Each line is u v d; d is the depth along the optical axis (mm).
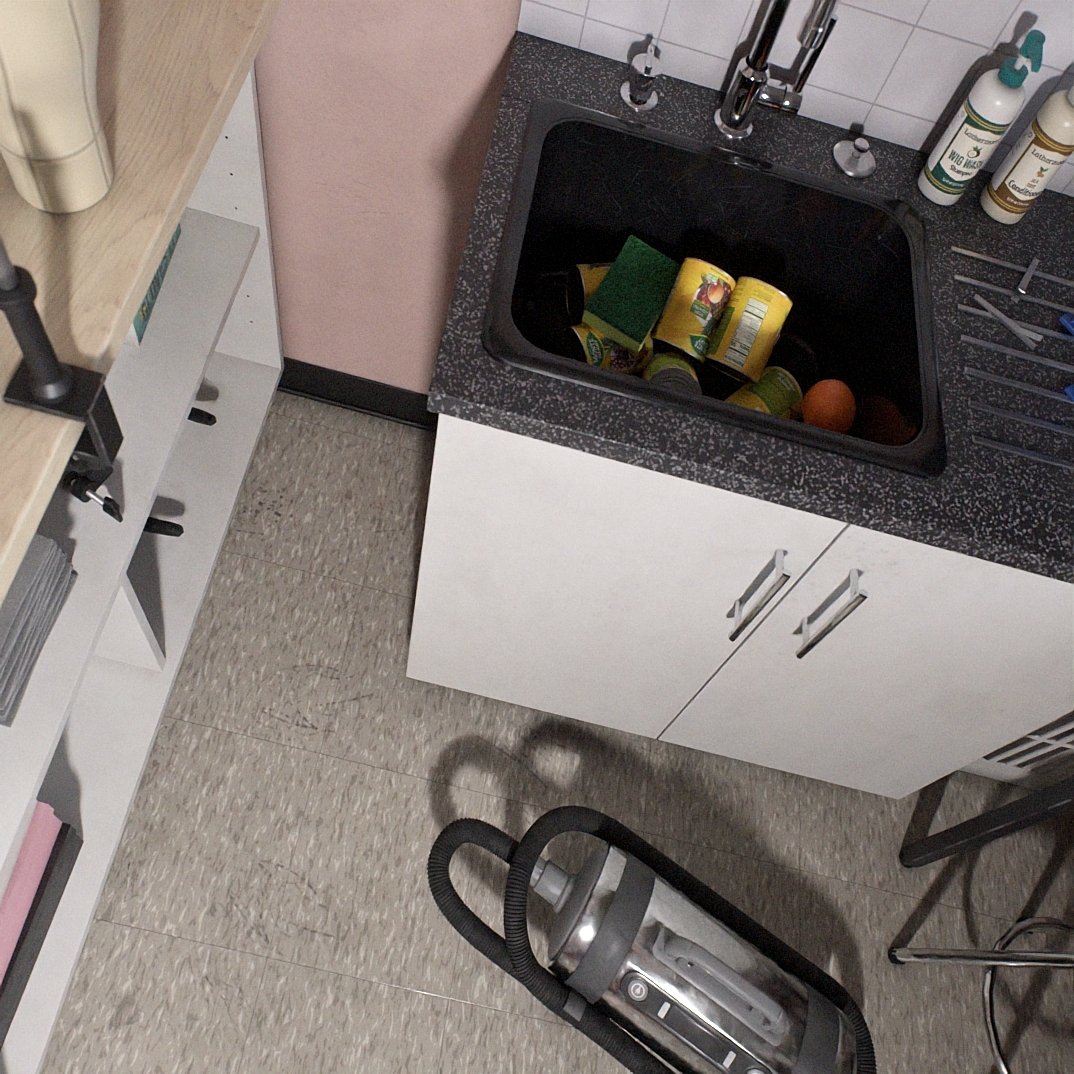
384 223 1470
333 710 1596
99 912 1392
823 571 1055
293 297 1652
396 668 1652
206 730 1542
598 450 909
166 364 1337
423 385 1792
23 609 1046
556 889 1348
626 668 1370
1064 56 1067
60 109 782
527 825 1566
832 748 1481
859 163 1147
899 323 1079
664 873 1402
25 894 1190
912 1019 1536
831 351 1243
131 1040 1326
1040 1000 1589
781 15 1018
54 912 1291
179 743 1525
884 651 1185
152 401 1304
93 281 844
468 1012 1421
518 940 1286
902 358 1052
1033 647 1109
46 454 757
